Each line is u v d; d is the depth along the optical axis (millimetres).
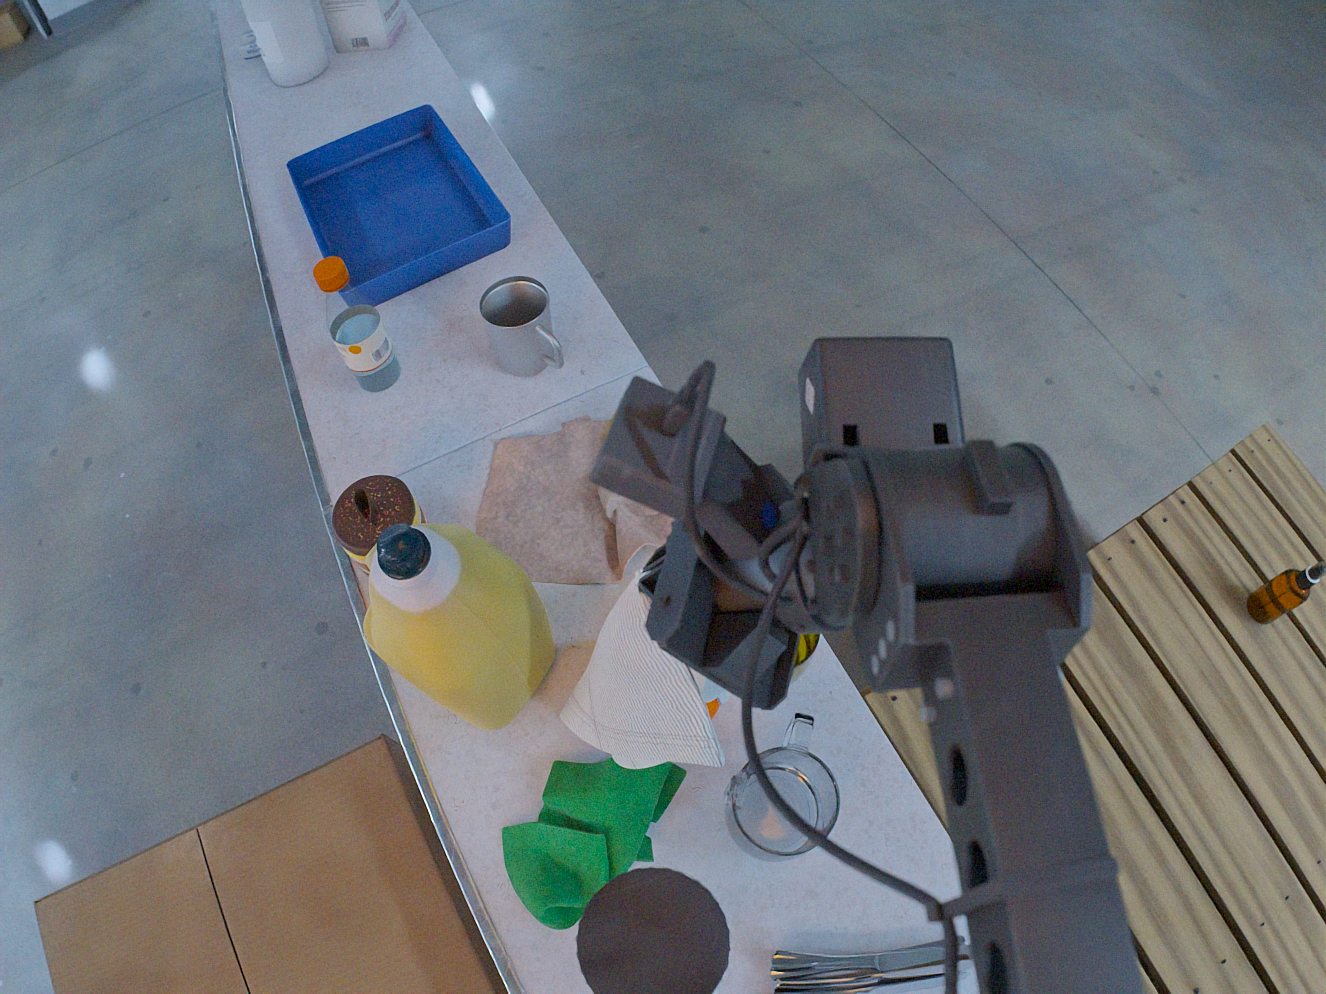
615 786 627
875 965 573
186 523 1773
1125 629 1062
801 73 2735
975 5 3124
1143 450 1927
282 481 1836
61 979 657
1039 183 2460
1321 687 1011
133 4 3293
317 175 1049
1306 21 3515
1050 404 1991
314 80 1201
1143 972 830
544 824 620
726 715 695
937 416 304
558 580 752
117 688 1559
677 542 358
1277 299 2252
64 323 2115
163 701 1552
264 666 1605
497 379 872
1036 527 223
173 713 1540
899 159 2483
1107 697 1012
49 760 1464
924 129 2580
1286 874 878
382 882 745
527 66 2742
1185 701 1017
